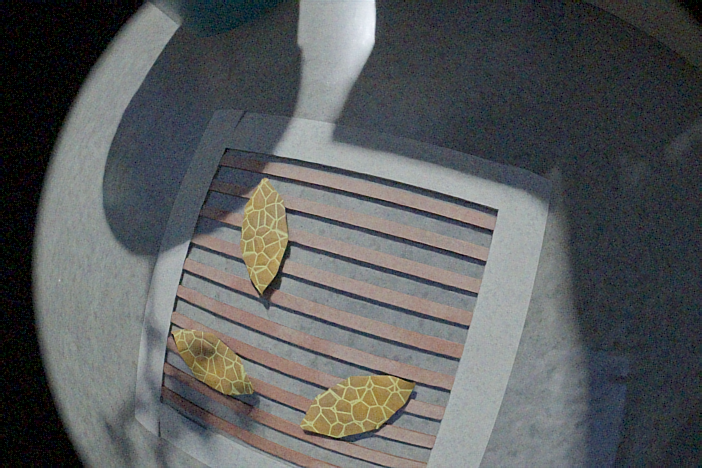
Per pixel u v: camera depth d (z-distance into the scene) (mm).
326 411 292
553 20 361
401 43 349
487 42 351
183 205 321
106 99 350
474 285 312
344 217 318
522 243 317
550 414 301
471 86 342
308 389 303
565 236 322
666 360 307
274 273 305
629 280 317
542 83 344
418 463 292
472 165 327
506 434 299
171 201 325
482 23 356
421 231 317
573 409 302
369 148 327
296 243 319
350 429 291
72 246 318
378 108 337
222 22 332
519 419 301
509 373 306
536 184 325
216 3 285
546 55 351
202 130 336
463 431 295
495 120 336
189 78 347
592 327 311
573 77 347
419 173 323
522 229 318
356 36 351
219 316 310
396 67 344
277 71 345
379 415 293
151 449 288
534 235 320
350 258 318
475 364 302
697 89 357
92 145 338
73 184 331
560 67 349
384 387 295
